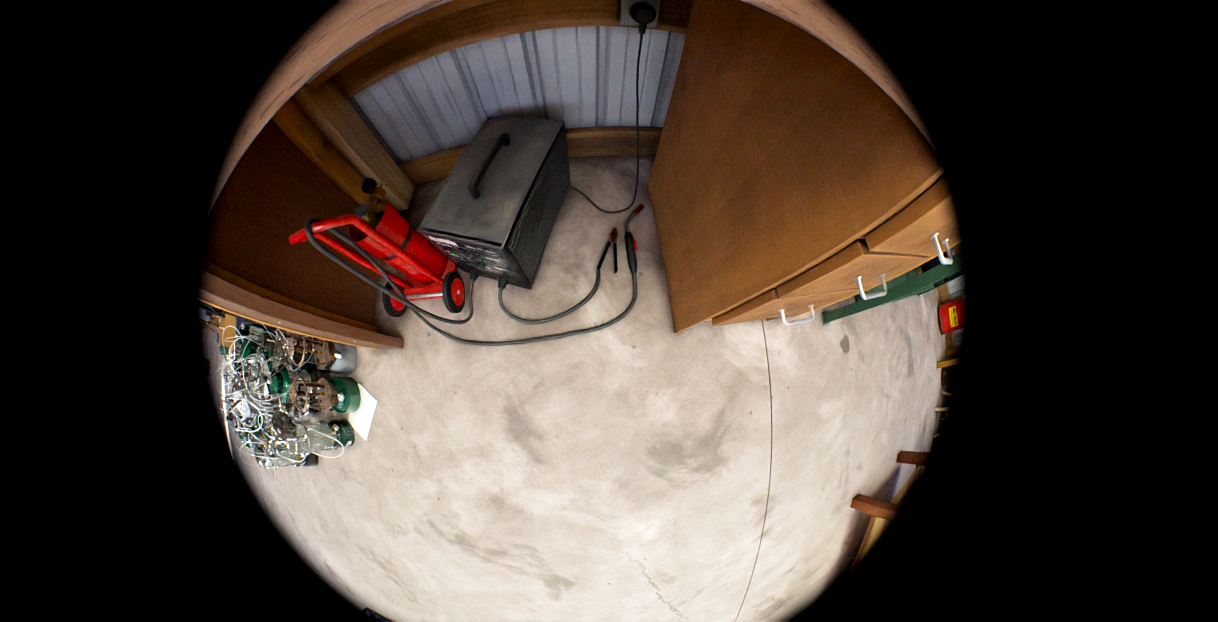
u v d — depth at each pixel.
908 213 0.094
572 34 0.518
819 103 0.154
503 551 0.616
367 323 0.813
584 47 0.568
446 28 0.394
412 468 0.705
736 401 0.755
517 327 0.847
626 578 0.571
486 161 0.589
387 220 0.532
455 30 0.411
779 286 0.337
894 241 0.129
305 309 0.479
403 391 0.788
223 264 0.176
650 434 0.742
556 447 0.739
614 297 0.866
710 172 0.475
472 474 0.709
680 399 0.769
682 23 0.433
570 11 0.418
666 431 0.742
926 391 0.592
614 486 0.696
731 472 0.683
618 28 0.497
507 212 0.593
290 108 0.267
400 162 0.923
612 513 0.667
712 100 0.384
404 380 0.799
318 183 0.517
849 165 0.148
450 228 0.588
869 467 0.568
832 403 0.712
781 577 0.455
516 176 0.624
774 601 0.385
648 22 0.397
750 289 0.395
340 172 0.589
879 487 0.495
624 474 0.707
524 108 0.795
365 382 0.794
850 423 0.670
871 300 0.538
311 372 0.700
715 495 0.662
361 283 0.791
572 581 0.573
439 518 0.648
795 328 0.812
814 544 0.491
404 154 0.872
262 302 0.259
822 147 0.179
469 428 0.756
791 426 0.709
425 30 0.374
